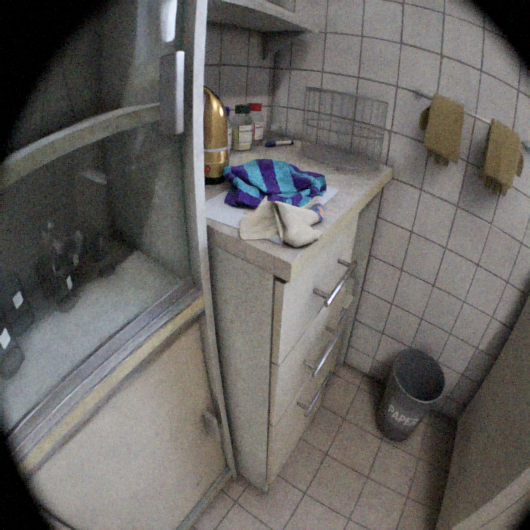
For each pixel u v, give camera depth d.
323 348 0.820
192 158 0.379
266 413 0.633
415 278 1.055
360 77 0.837
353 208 0.598
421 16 0.597
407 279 1.078
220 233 0.463
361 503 0.928
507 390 0.703
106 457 0.395
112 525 0.430
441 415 1.222
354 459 1.075
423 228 0.954
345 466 1.052
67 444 0.307
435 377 1.080
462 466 0.823
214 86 0.783
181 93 0.293
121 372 0.370
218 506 0.891
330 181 0.699
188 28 0.278
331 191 0.639
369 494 0.955
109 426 0.393
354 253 1.149
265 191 0.555
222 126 0.560
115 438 0.411
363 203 0.664
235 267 0.477
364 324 1.297
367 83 0.834
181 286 0.478
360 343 1.355
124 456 0.441
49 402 0.270
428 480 0.974
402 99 0.792
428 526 0.816
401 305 1.141
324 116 0.985
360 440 1.143
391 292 1.146
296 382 0.681
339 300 0.802
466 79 0.622
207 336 0.562
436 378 1.072
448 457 1.045
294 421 0.818
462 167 0.770
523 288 0.770
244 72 0.867
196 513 0.777
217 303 0.553
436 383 1.066
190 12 0.264
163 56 0.270
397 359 1.115
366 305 1.247
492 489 0.522
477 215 0.803
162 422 0.530
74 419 0.296
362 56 0.792
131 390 0.428
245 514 0.881
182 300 0.484
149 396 0.475
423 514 0.861
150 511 0.560
